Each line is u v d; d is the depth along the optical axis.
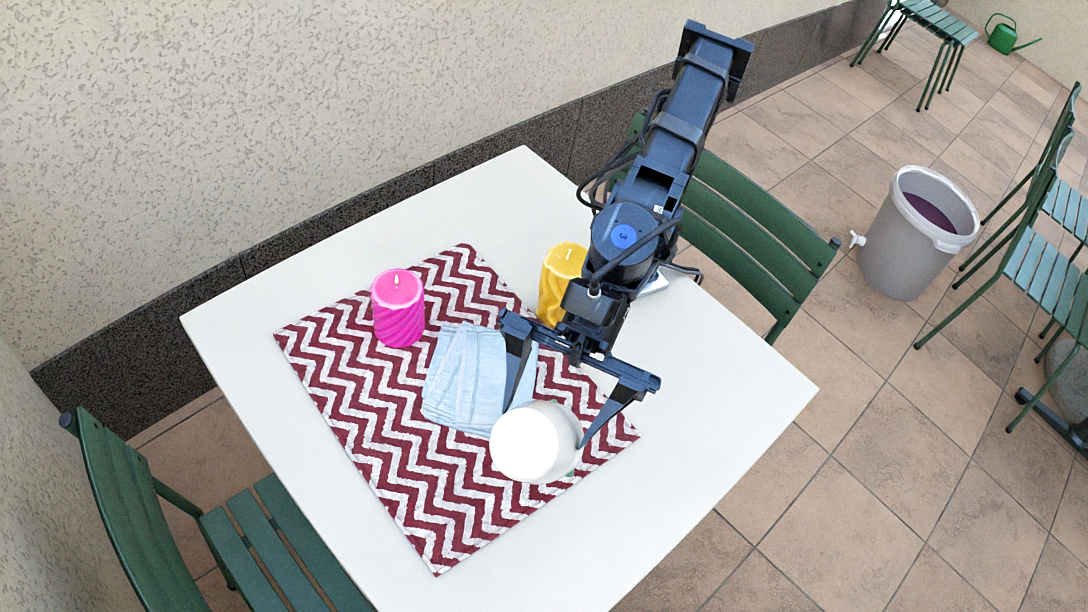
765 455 1.757
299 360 0.879
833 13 3.002
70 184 0.989
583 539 0.784
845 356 2.027
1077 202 2.151
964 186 2.841
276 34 1.131
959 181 2.860
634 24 1.938
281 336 0.898
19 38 0.765
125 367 1.346
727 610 1.464
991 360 2.122
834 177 2.656
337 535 0.740
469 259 1.040
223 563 0.971
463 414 0.857
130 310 1.278
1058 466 1.852
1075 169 3.312
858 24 3.386
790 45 2.878
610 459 0.860
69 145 0.942
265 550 0.986
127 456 0.785
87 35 0.847
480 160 1.848
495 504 0.794
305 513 0.750
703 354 0.993
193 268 1.351
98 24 0.850
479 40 1.536
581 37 1.804
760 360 1.001
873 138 2.936
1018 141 3.337
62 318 1.140
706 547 1.565
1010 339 2.211
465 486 0.803
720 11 2.243
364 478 0.792
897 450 1.821
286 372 0.868
